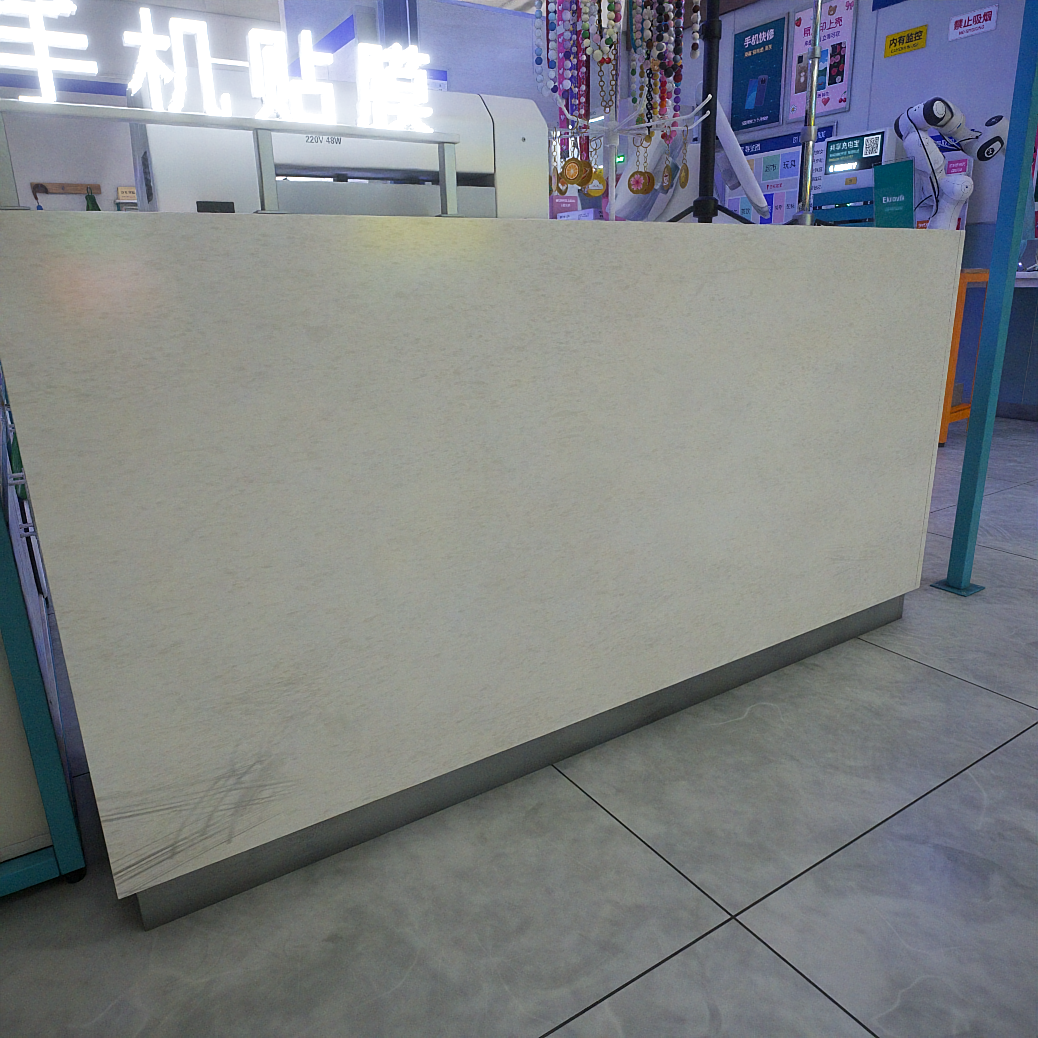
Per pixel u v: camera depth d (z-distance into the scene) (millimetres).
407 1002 844
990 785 1172
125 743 861
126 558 818
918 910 946
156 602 845
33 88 6466
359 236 872
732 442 1283
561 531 1130
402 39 3571
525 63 5449
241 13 7078
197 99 829
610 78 1152
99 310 752
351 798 1040
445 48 5119
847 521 1514
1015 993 831
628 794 1179
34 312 724
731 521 1328
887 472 1550
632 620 1252
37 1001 855
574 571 1161
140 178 930
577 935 926
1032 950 883
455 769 1126
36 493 759
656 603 1274
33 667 939
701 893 984
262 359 846
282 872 1031
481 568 1068
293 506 903
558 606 1160
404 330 927
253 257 817
